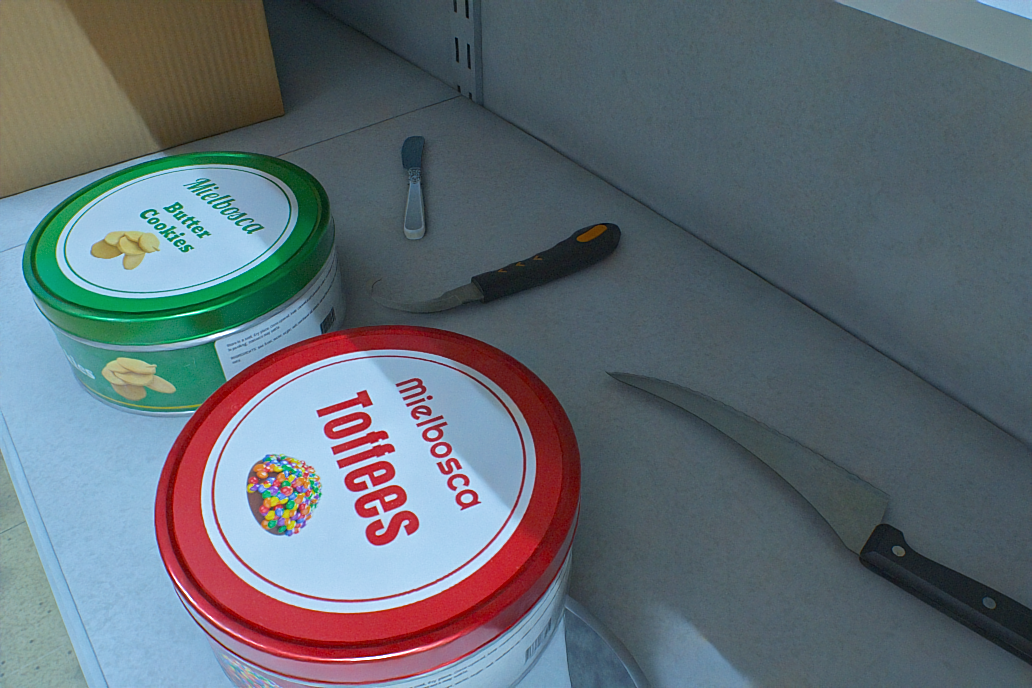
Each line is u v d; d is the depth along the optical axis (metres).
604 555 0.411
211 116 0.730
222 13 0.684
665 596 0.393
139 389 0.466
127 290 0.448
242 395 0.387
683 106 0.586
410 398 0.386
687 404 0.478
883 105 0.459
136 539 0.416
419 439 0.367
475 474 0.352
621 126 0.650
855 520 0.416
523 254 0.604
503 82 0.757
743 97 0.539
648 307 0.558
